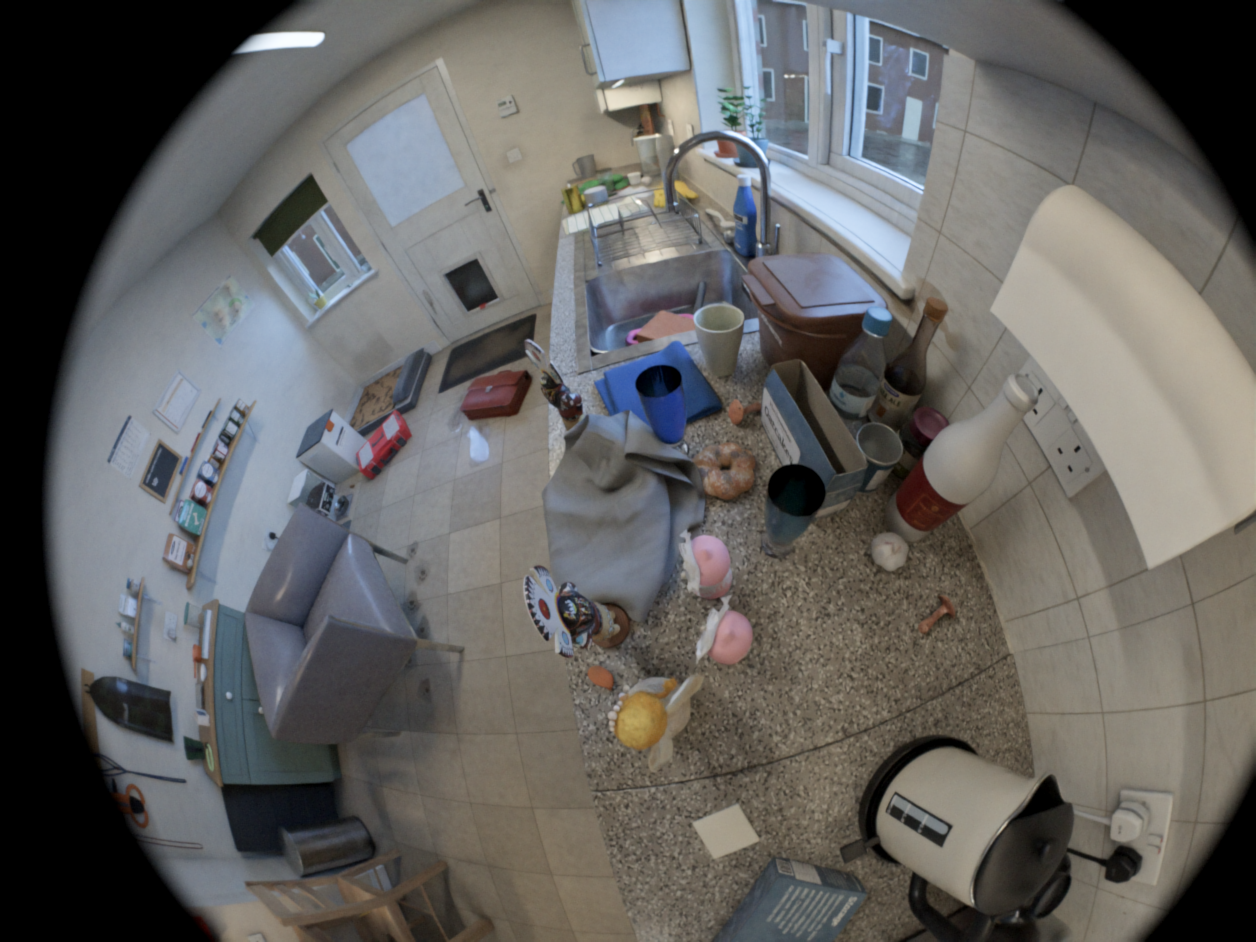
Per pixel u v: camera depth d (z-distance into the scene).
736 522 0.481
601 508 0.485
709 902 0.265
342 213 1.088
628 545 0.462
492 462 1.759
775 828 0.306
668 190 0.510
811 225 0.577
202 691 0.450
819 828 0.297
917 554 0.425
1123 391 0.091
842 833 0.288
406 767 1.101
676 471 0.483
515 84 0.880
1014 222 0.175
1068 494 0.226
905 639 0.382
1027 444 0.281
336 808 0.948
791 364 0.443
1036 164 0.105
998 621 0.361
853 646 0.391
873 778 0.308
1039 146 0.086
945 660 0.358
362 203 1.117
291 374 1.522
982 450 0.255
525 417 1.863
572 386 0.638
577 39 0.708
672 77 0.752
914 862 0.178
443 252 1.725
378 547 1.371
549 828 0.984
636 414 0.562
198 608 0.640
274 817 0.519
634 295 0.898
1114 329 0.083
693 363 0.594
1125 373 0.085
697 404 0.554
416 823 0.967
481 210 1.565
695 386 0.559
